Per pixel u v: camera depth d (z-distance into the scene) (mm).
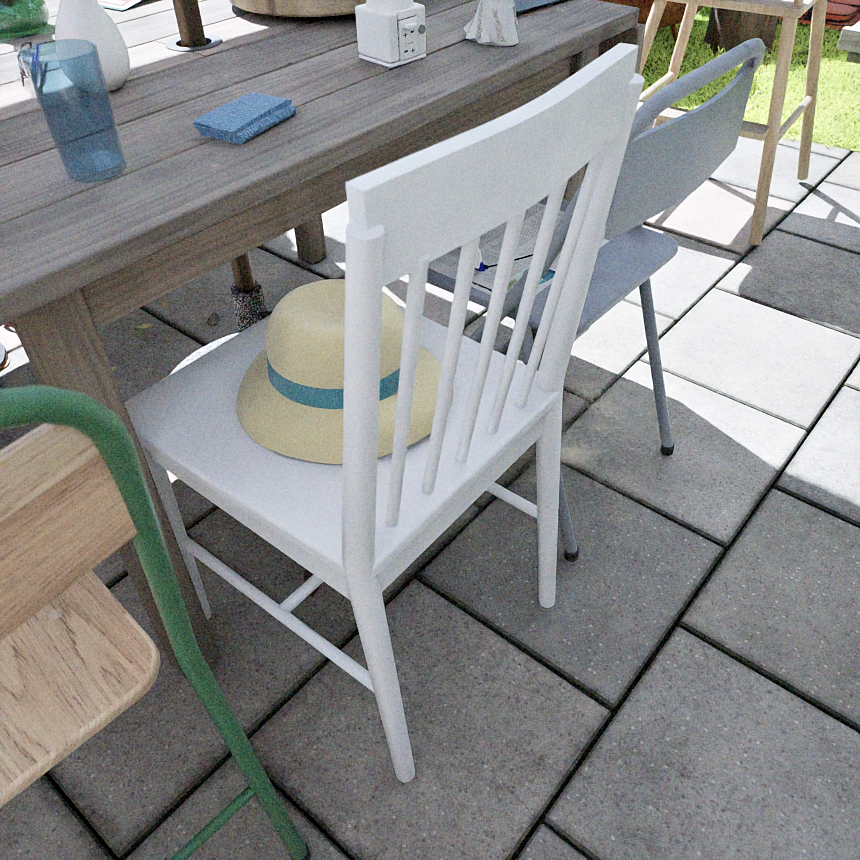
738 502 1461
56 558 505
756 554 1370
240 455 926
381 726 1147
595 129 689
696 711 1154
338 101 1001
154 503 973
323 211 1010
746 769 1089
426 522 853
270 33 1232
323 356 868
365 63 1113
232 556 1388
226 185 822
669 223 2278
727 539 1395
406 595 1320
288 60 1130
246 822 1050
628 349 1824
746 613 1280
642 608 1290
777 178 2486
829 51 3343
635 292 2006
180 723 1157
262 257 2177
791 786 1071
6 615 489
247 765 843
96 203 797
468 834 1033
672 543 1391
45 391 439
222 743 1133
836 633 1249
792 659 1216
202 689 749
